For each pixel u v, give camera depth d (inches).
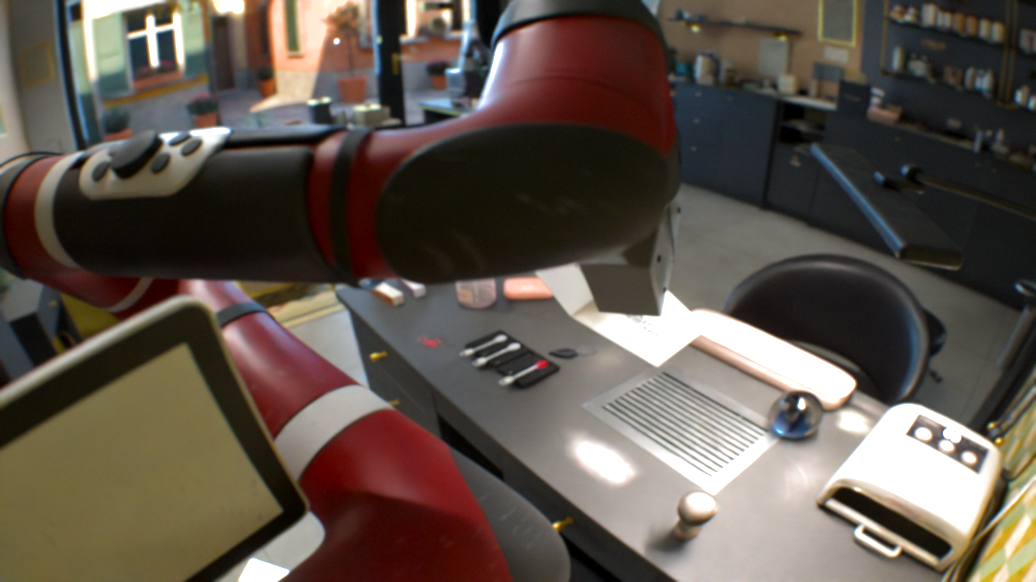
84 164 9.14
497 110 7.71
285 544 49.74
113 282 14.18
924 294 97.22
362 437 12.63
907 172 16.95
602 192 7.48
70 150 111.21
